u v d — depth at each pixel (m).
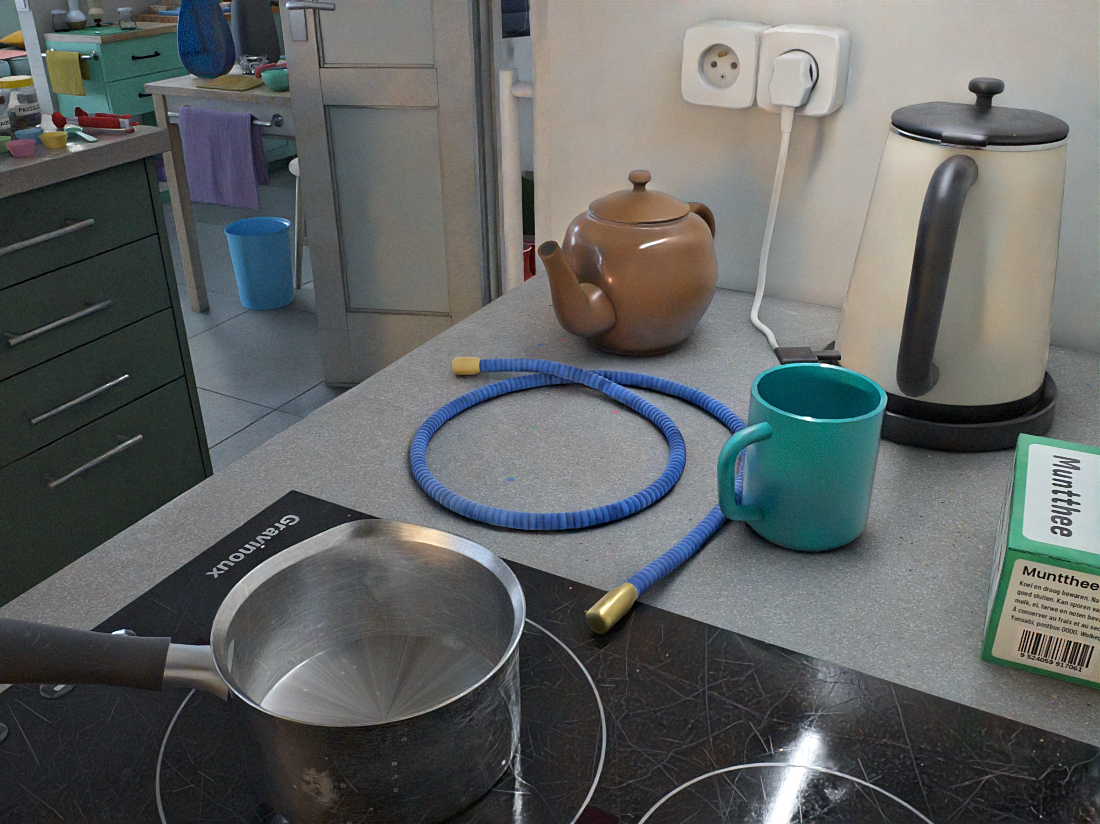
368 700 0.488
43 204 1.611
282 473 0.701
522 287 1.021
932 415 0.717
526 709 0.488
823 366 0.629
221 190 3.053
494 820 0.430
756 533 0.629
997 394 0.706
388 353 2.810
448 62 2.413
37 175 1.558
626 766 0.455
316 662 0.512
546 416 0.772
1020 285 0.678
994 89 0.681
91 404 1.781
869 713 0.482
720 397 0.797
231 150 2.959
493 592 0.484
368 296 2.756
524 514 0.632
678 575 0.592
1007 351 0.694
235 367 3.034
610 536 0.629
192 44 3.124
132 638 0.433
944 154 0.657
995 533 0.622
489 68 2.513
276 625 0.489
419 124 2.512
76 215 1.670
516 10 2.953
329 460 0.717
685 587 0.582
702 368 0.845
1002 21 0.795
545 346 0.889
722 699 0.492
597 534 0.631
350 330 2.795
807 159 0.919
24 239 1.595
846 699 0.491
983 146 0.639
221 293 3.604
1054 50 0.785
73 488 1.785
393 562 0.509
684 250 0.818
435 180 2.573
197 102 3.050
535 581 0.579
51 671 0.411
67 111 4.388
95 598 0.578
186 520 0.650
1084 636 0.492
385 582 0.515
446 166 2.534
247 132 2.899
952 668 0.517
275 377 2.967
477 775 0.430
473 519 0.647
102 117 1.736
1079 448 0.573
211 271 3.811
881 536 0.624
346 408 0.788
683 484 0.682
